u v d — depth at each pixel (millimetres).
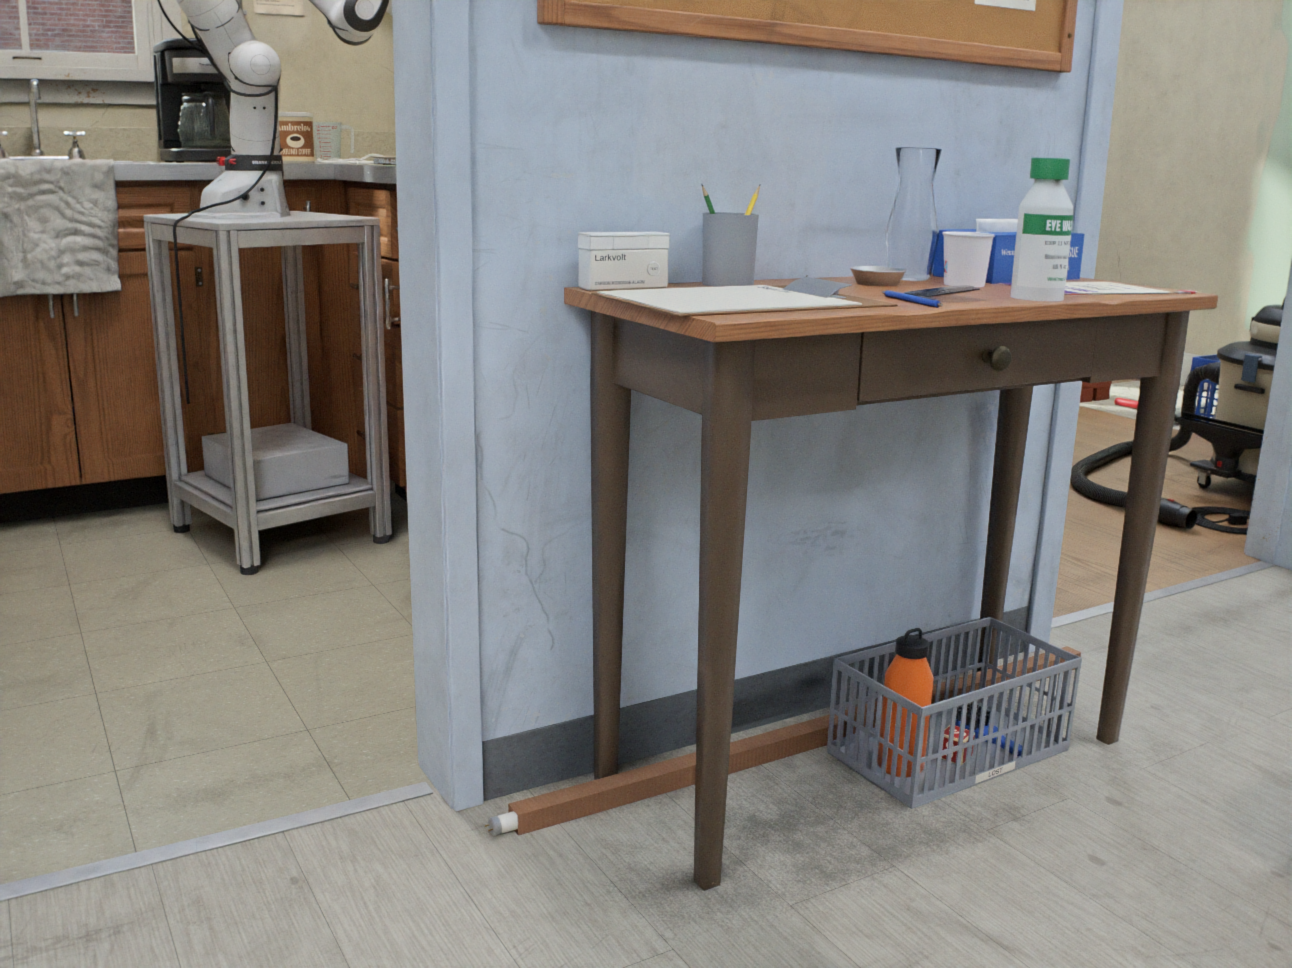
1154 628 2404
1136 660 2244
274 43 3412
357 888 1493
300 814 1654
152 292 2717
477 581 1602
